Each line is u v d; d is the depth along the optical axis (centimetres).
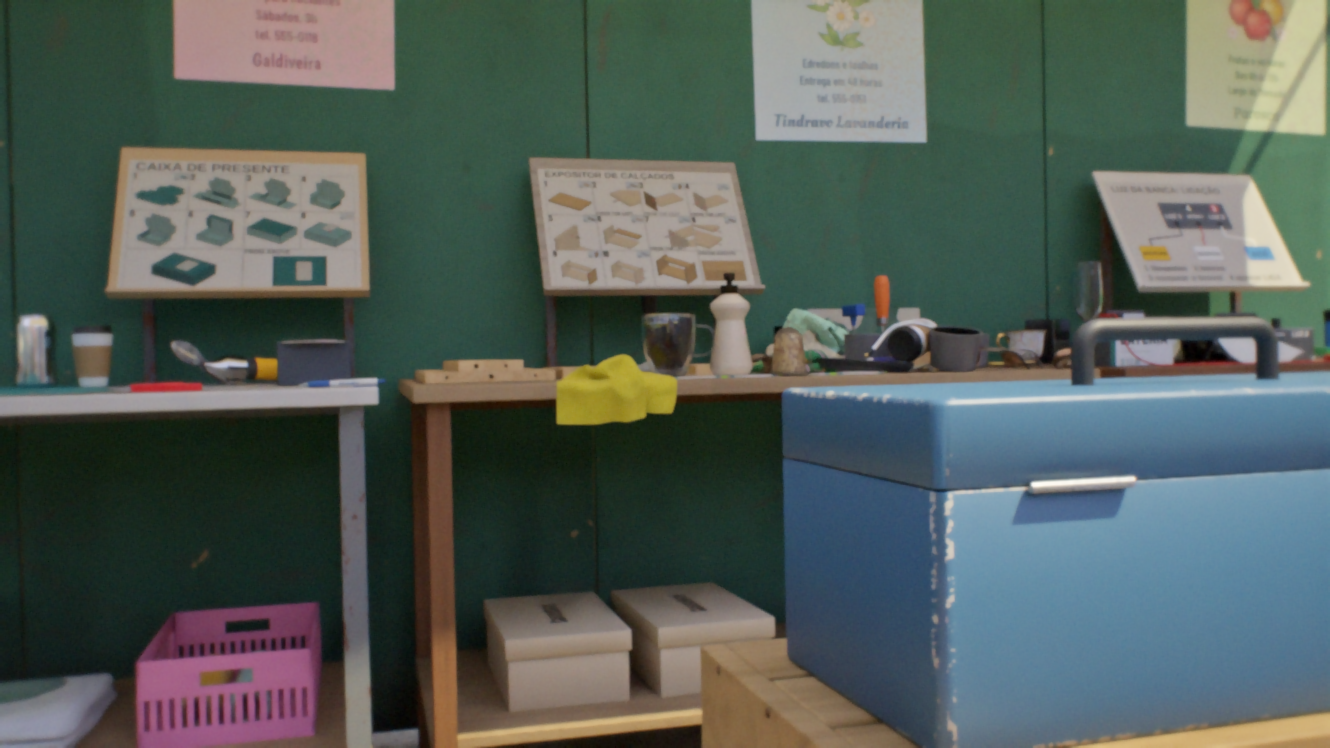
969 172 270.5
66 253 220.6
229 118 228.1
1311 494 62.7
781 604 259.0
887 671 62.0
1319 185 296.6
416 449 229.3
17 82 218.3
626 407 180.0
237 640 214.6
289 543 231.6
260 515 230.1
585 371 183.3
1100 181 272.3
